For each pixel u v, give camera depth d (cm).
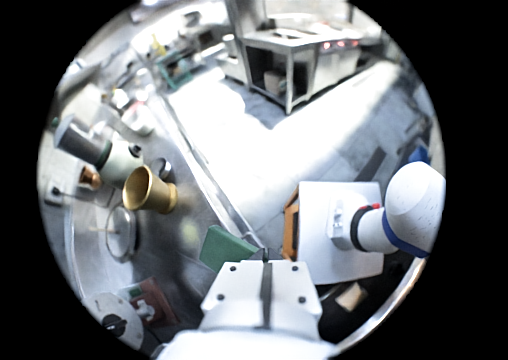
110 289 28.0
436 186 5.1
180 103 208.4
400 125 106.8
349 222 29.7
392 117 114.4
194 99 202.1
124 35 172.5
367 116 124.4
